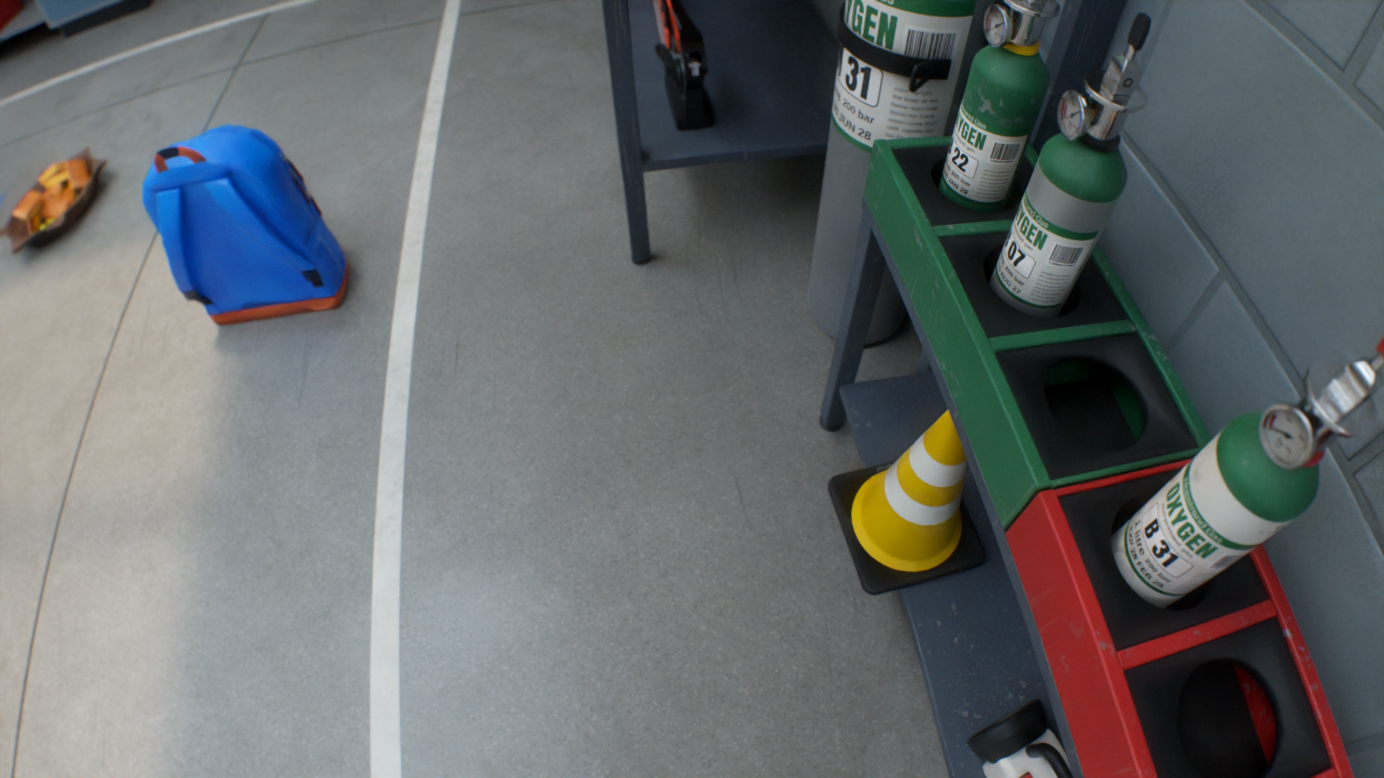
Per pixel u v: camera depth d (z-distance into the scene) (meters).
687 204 1.641
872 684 1.053
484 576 1.167
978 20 0.837
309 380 1.400
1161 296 0.707
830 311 1.346
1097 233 0.596
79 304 1.570
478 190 1.699
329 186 1.747
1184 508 0.456
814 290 1.361
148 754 0.979
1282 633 0.483
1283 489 0.381
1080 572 0.522
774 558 1.174
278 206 1.263
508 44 2.095
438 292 1.517
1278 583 0.502
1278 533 0.565
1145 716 0.461
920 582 0.981
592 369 1.392
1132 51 0.473
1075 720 0.523
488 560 1.182
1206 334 0.643
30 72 2.476
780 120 1.380
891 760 0.987
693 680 1.068
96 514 1.232
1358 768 0.451
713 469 1.267
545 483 1.260
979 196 0.752
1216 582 0.514
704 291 1.492
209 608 1.129
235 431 1.336
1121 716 0.459
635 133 1.258
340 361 1.424
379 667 1.080
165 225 1.202
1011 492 0.612
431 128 1.859
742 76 1.473
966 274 0.701
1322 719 0.435
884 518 0.957
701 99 1.317
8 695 1.012
